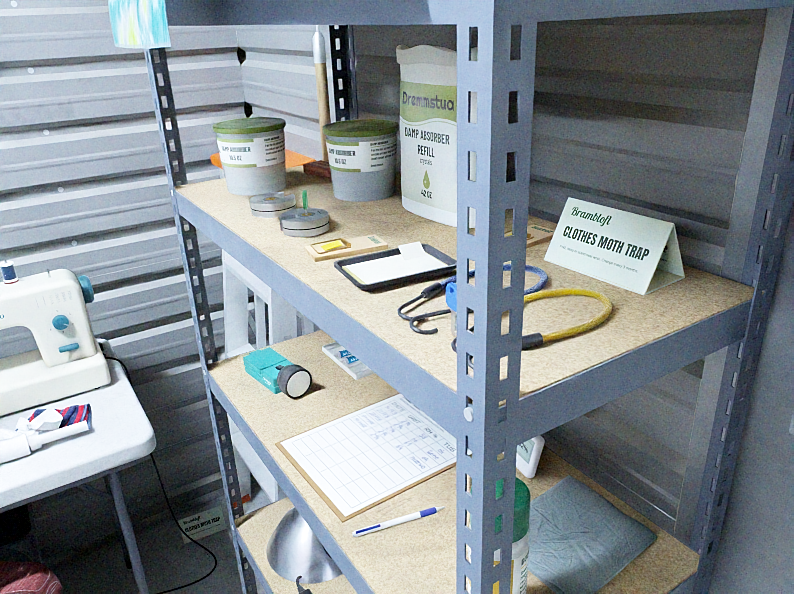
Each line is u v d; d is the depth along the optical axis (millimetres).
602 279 721
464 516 558
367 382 1267
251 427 1144
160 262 1939
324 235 905
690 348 630
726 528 835
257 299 2021
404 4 453
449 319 647
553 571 820
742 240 721
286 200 998
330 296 711
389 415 1153
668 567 828
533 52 404
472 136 423
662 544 864
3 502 1302
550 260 779
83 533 2093
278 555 1381
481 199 431
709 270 764
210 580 1993
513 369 493
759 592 817
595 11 423
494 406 495
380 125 1051
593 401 569
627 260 703
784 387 722
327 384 1266
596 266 731
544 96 933
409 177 956
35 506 1982
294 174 1253
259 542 1457
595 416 998
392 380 616
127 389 1621
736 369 736
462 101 423
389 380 621
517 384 502
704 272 733
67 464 1356
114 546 2136
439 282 735
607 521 890
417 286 727
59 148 1699
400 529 906
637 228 702
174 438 2158
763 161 680
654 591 796
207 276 2035
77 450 1398
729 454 755
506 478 534
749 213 706
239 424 1204
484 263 446
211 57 1848
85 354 1612
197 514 2160
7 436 1422
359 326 649
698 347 637
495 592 710
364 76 1335
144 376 2050
